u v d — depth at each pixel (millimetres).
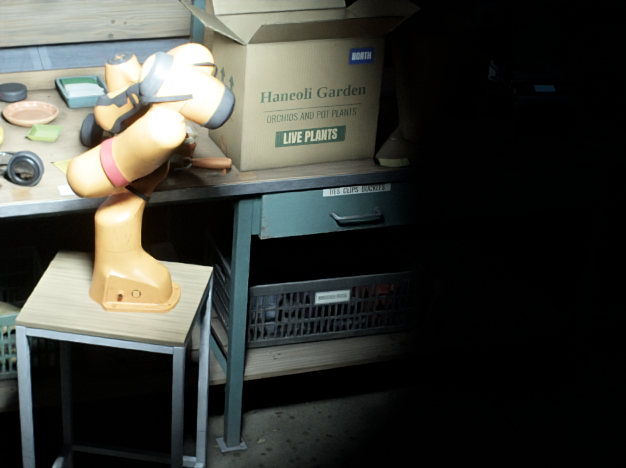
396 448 3863
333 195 3491
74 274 3167
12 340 3548
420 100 3597
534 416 4068
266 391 4088
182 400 3002
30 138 3497
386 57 4220
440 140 3725
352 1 4081
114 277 3008
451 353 4387
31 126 3583
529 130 3855
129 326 2967
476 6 4239
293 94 3374
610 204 3889
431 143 3699
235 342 3628
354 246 4216
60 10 3823
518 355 4397
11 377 3600
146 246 4035
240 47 3297
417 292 3959
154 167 2806
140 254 3039
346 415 4001
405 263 4067
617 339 4541
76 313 3000
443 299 4129
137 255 3026
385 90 4019
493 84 3671
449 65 3536
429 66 3525
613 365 4379
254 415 3964
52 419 3855
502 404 4118
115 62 3077
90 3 3847
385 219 3589
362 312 3928
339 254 4170
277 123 3395
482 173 3635
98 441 3777
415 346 3946
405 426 3970
